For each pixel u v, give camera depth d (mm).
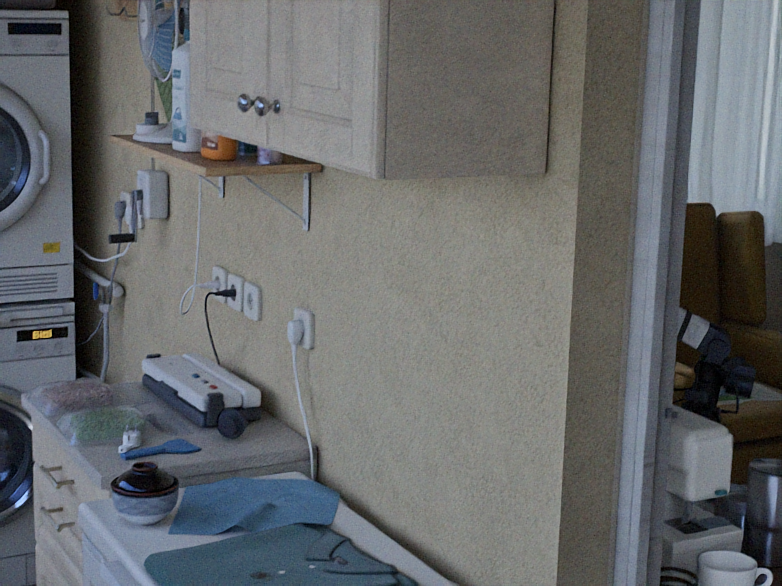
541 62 2169
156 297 3921
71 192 4214
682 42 2113
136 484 2623
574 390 2221
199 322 3636
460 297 2478
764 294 5383
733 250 5483
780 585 2691
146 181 3729
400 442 2717
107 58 4146
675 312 2238
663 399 2262
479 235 2407
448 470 2562
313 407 3057
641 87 2166
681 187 2194
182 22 3272
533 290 2275
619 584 2319
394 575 2445
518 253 2306
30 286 4214
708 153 5817
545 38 2164
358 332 2839
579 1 2109
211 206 3500
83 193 4469
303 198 3004
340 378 2928
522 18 2138
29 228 4176
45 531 3361
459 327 2489
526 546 2351
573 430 2236
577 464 2253
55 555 3275
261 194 3219
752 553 2784
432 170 2118
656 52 2135
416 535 2688
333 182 2887
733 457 4806
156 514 2631
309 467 3048
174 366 3358
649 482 2254
